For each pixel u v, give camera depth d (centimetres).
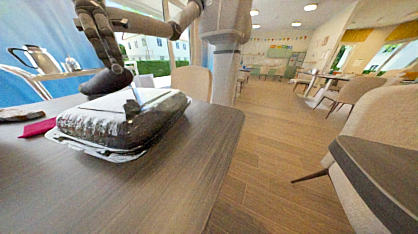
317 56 458.7
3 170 11.1
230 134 19.2
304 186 72.6
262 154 102.3
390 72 382.7
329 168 46.1
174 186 10.9
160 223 8.1
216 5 66.0
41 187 9.5
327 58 375.6
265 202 65.0
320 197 64.8
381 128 34.7
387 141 35.0
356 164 12.8
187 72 85.6
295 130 139.3
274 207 62.1
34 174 10.7
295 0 307.2
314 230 50.0
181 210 9.0
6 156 13.0
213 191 10.5
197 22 274.4
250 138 124.6
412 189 9.8
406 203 8.7
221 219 57.6
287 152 104.0
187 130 20.3
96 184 10.5
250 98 265.1
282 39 640.8
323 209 58.4
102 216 8.0
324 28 432.2
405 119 31.9
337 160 16.1
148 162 13.6
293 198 66.0
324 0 287.0
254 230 52.5
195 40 290.2
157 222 8.1
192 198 9.9
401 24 395.1
